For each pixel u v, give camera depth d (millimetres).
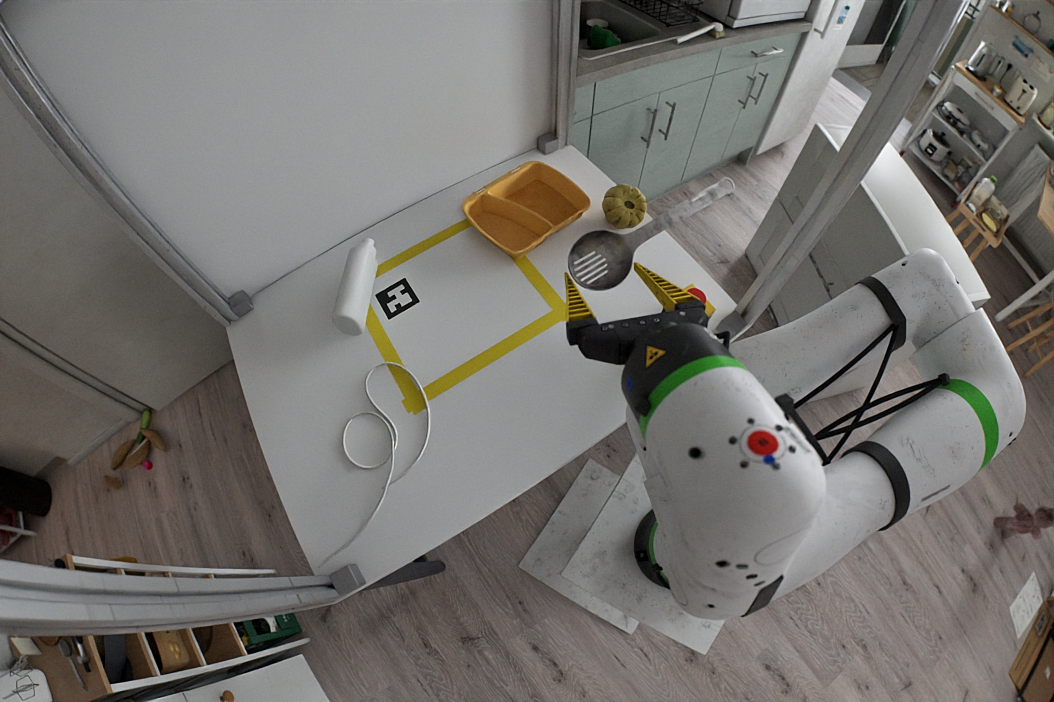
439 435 719
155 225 573
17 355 882
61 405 1177
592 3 1339
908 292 435
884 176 1132
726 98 1569
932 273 423
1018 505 1128
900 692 995
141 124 449
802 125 2181
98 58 333
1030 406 1497
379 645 1199
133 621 200
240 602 344
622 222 863
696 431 279
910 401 380
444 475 688
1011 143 1737
